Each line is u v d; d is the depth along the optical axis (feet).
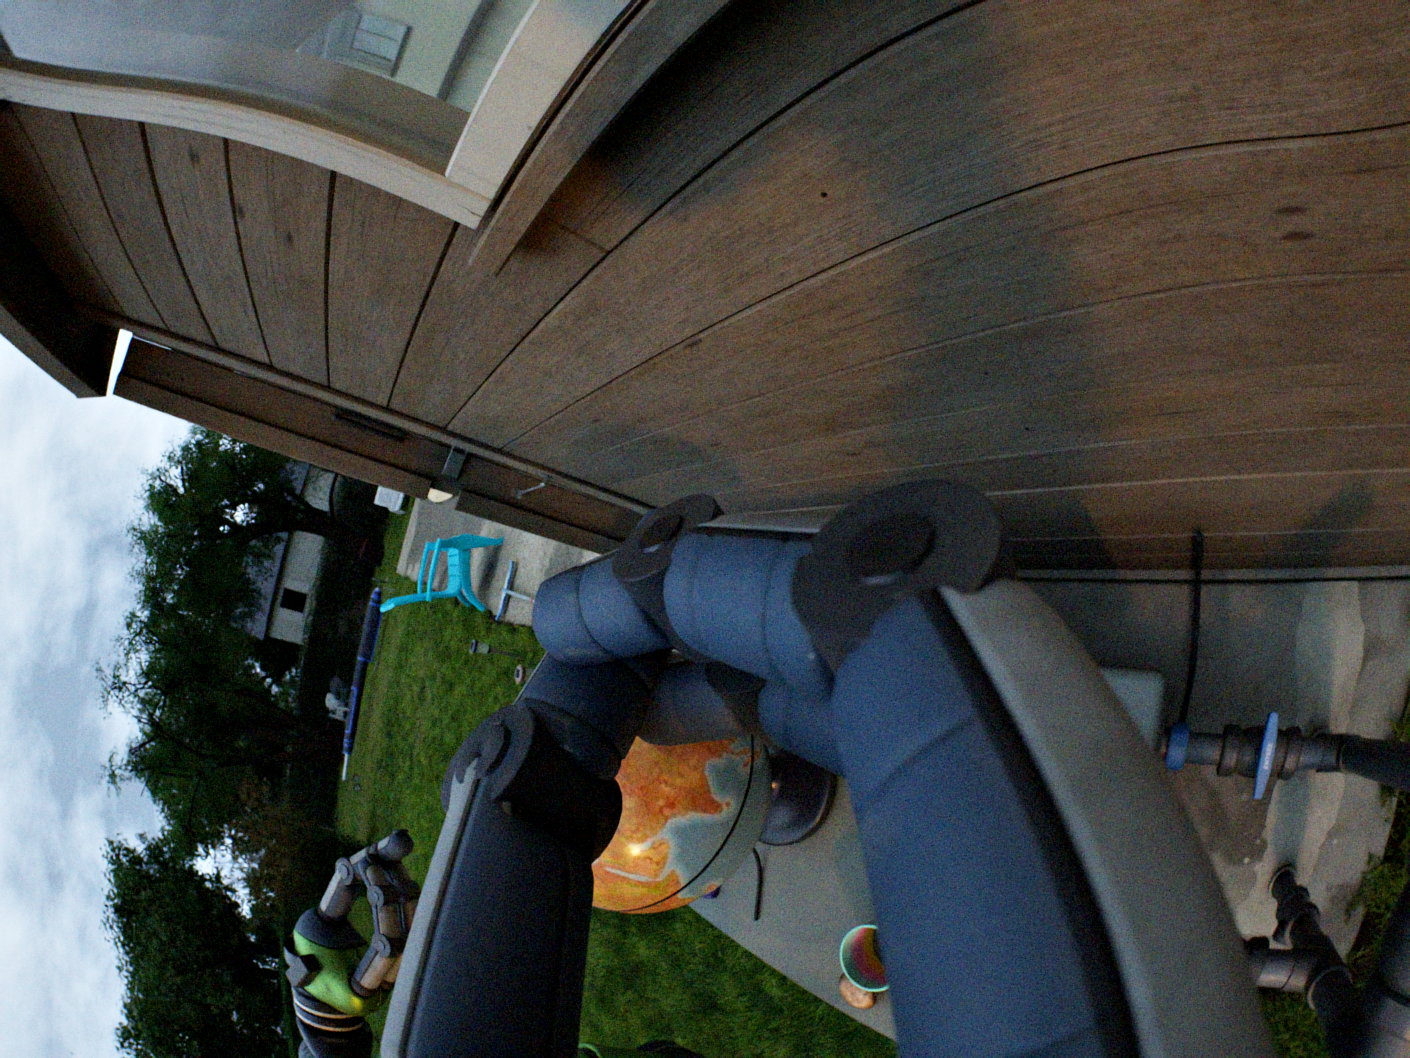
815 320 1.362
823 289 1.223
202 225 1.091
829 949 1.458
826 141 0.783
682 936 4.928
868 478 2.458
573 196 1.052
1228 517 1.599
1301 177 0.261
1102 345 1.053
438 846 0.184
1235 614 2.070
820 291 1.234
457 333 1.817
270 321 1.825
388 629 32.492
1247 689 1.877
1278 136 0.239
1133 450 1.462
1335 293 0.390
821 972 1.440
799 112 0.732
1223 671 2.057
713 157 0.882
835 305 1.274
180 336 1.991
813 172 0.867
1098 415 1.359
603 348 1.770
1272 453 1.049
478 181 0.925
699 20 0.506
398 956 0.825
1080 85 0.458
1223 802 1.775
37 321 1.070
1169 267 0.713
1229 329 0.752
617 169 0.953
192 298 1.587
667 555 0.199
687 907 4.896
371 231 1.219
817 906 1.564
